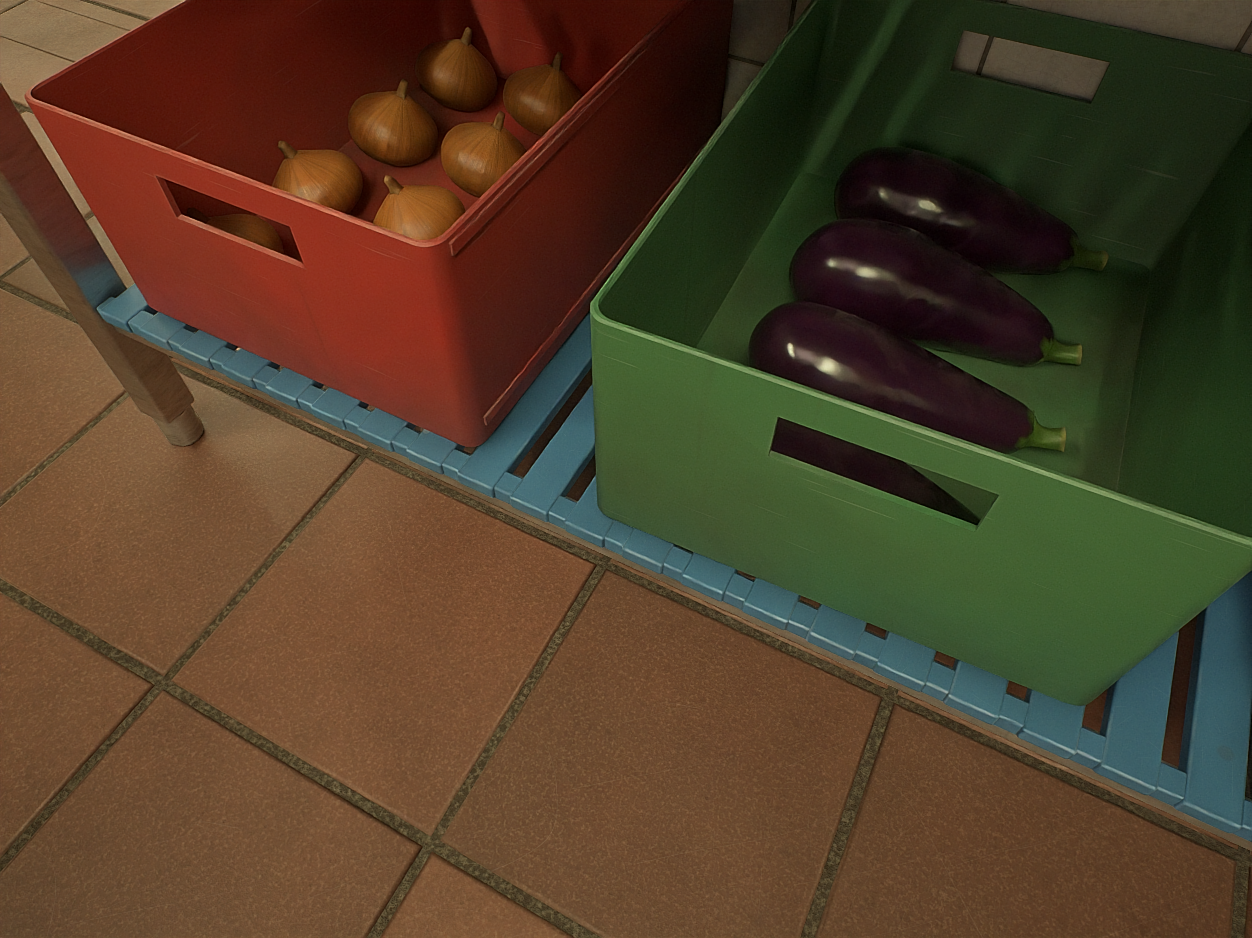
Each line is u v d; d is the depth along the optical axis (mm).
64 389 827
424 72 757
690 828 590
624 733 629
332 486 763
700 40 627
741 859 578
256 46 633
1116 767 439
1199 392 463
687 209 475
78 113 534
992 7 582
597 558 721
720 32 658
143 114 573
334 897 562
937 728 633
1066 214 665
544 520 537
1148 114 588
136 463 774
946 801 602
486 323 497
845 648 478
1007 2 602
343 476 770
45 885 565
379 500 751
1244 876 577
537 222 506
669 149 655
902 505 394
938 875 573
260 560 715
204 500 750
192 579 703
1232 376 427
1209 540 329
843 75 661
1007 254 628
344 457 780
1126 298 645
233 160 654
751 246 667
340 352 541
